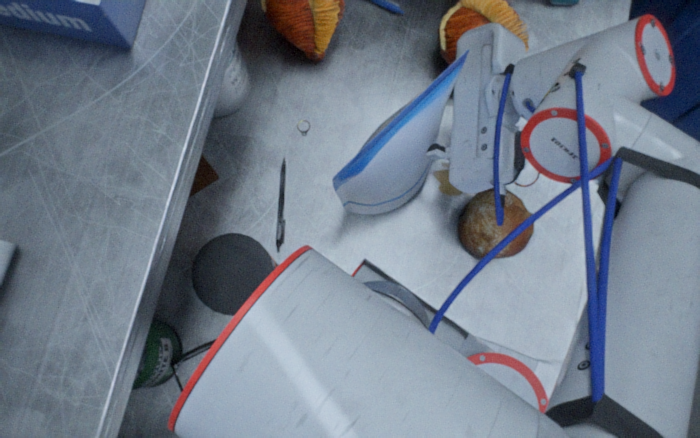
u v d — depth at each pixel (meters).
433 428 0.285
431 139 0.821
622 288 0.440
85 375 0.397
